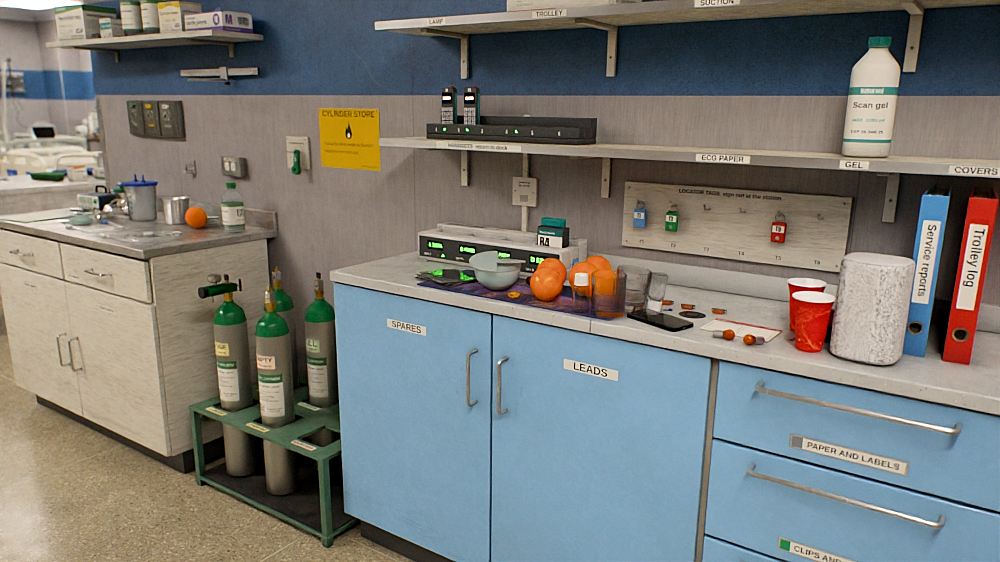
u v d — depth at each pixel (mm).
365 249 2645
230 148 2972
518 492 1864
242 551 2275
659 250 1999
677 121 1900
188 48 3000
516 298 1802
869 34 1616
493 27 2009
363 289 2042
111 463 2820
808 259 1769
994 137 1524
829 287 1749
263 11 2704
